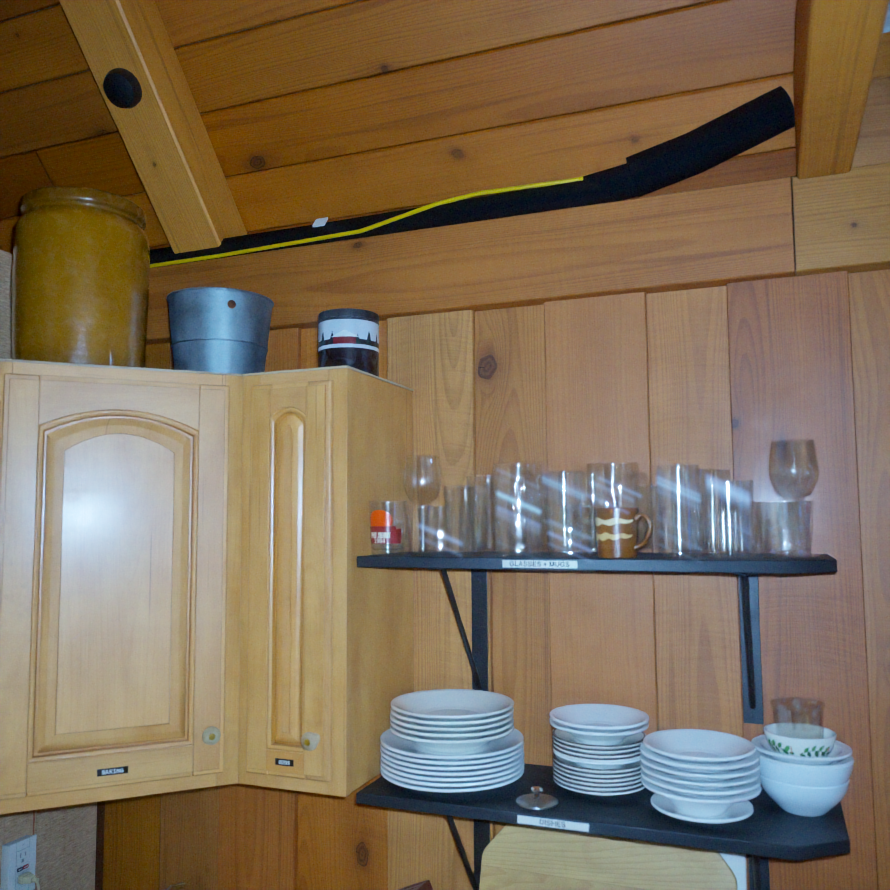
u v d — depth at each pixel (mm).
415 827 1724
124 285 1594
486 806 1402
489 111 1756
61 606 1424
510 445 1732
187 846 1942
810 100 1231
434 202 1787
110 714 1441
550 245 1683
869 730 1439
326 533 1491
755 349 1554
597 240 1649
